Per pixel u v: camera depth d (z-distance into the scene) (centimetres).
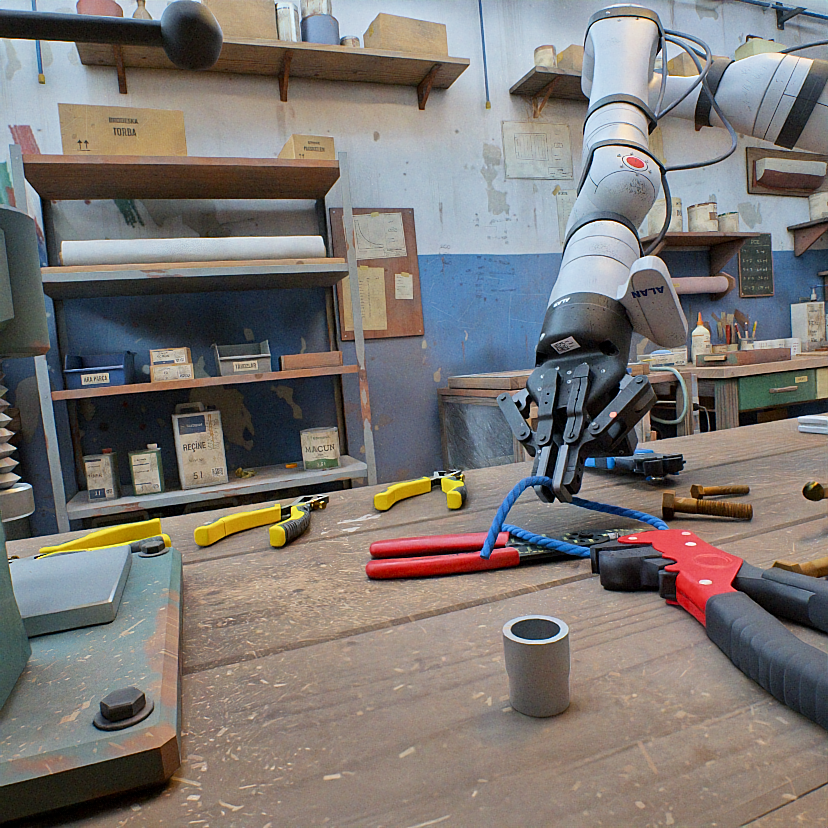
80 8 226.4
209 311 268.3
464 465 302.7
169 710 22.0
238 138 268.4
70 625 29.3
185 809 19.4
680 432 264.3
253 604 37.0
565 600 33.8
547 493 44.0
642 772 19.5
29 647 25.4
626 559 33.8
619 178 56.4
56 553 46.7
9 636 23.1
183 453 233.7
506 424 323.4
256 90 269.9
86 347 251.8
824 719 20.0
